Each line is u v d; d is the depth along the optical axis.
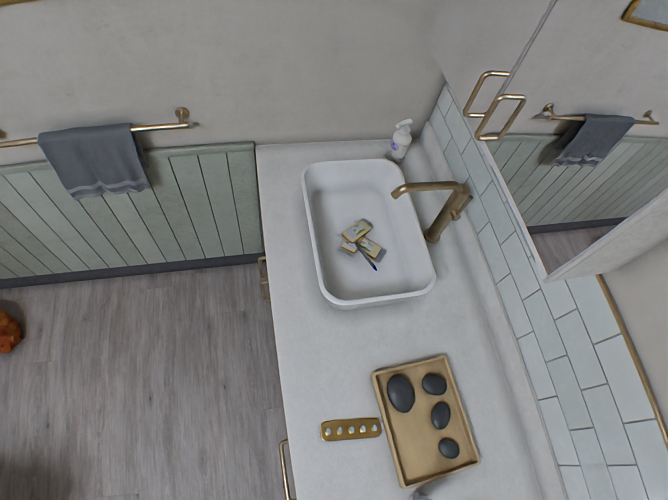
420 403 0.887
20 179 1.101
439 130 1.184
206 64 0.920
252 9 0.816
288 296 0.985
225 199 1.429
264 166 1.181
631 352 0.580
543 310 0.801
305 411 0.854
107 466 1.417
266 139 1.202
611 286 0.627
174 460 1.472
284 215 1.103
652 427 0.538
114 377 1.595
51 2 0.684
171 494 1.407
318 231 1.074
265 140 1.205
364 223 1.072
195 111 1.046
